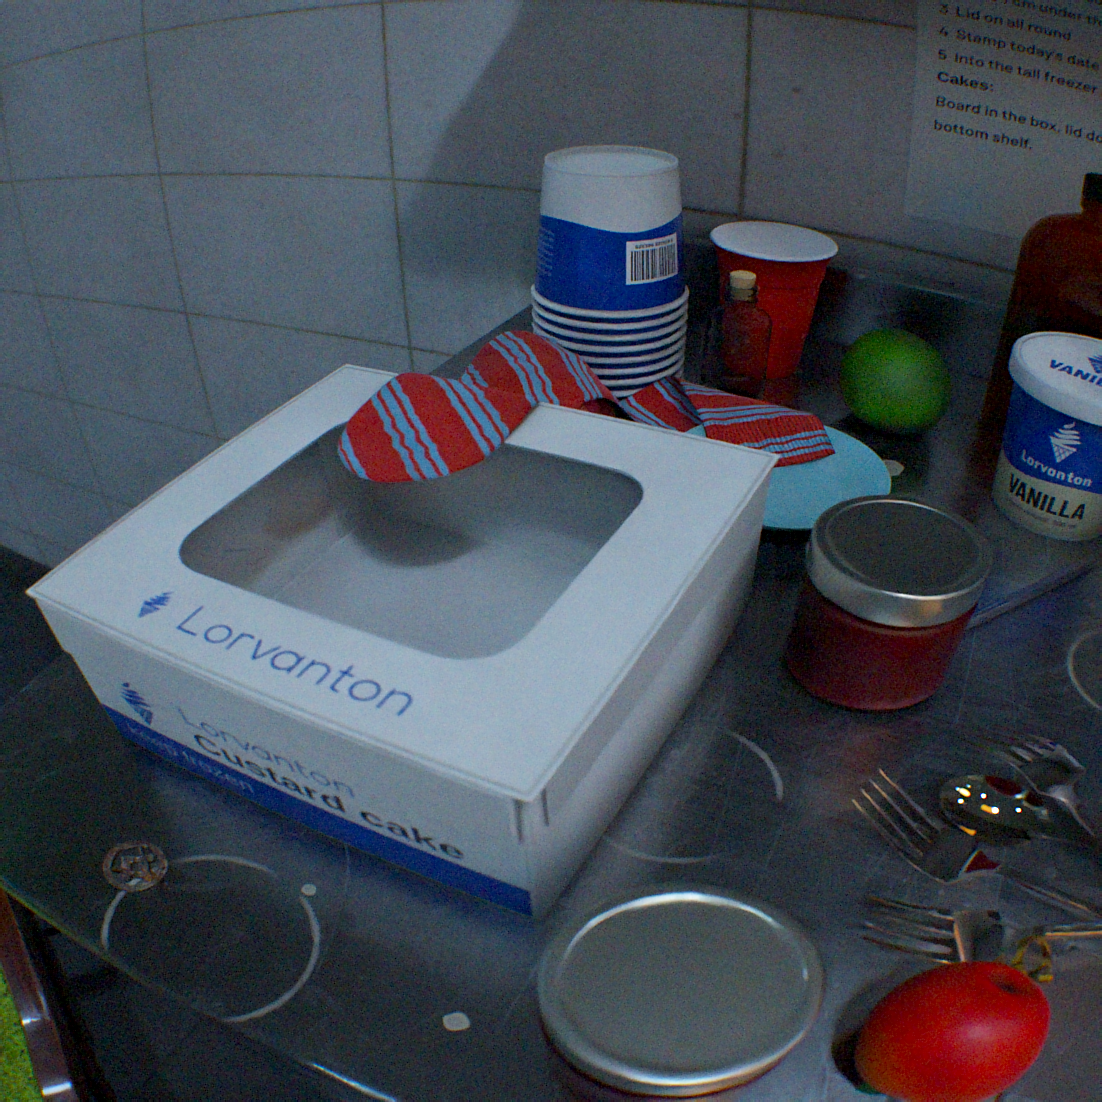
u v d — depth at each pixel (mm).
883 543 372
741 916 241
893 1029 237
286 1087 974
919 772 375
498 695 285
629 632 306
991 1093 220
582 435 401
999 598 461
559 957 231
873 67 551
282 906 325
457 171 755
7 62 846
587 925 240
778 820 359
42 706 403
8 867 327
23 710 400
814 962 227
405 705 281
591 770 304
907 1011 239
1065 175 543
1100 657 424
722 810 364
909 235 634
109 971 1097
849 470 539
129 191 923
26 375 1265
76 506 1453
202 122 817
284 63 734
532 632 306
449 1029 285
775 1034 209
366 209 821
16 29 802
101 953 304
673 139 659
